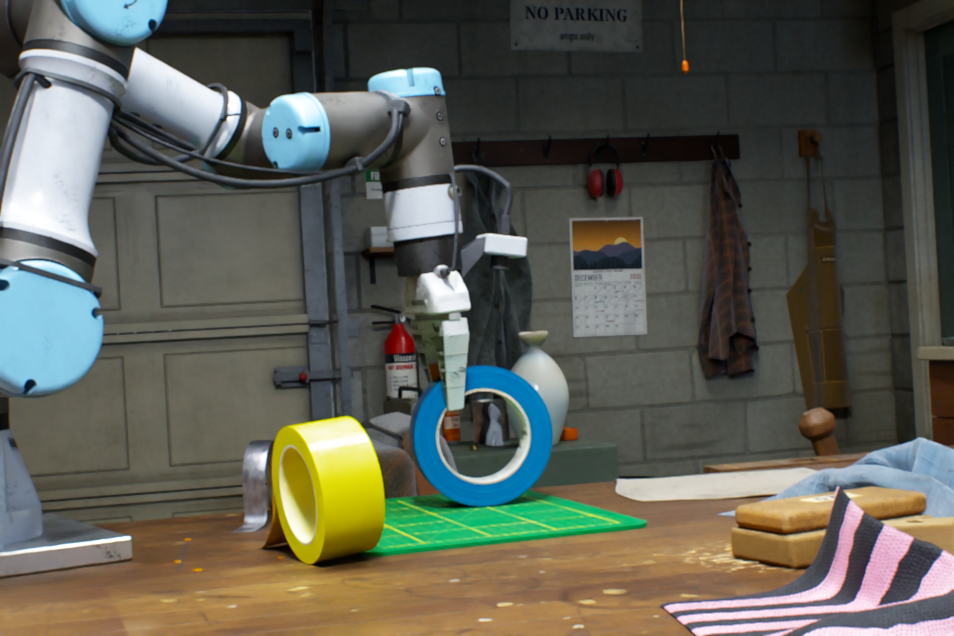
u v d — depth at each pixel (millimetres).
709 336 5275
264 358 4949
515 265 5096
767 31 5415
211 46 4929
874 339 5492
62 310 949
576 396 5221
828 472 1100
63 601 885
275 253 4964
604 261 5248
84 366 958
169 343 4881
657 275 5299
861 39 5502
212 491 4869
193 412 4892
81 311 958
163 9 1017
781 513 859
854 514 739
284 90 4982
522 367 3749
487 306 4948
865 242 5490
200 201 4910
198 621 798
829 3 5474
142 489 4818
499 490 1206
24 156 974
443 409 1199
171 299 4882
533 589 838
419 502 1262
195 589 901
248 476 1189
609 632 712
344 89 5052
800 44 5445
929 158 5261
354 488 945
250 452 1199
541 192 5206
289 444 977
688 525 1056
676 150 5303
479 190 5029
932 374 4134
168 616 818
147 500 4821
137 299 4860
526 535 1031
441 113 1192
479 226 5001
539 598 809
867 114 5501
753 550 882
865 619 655
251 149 1181
